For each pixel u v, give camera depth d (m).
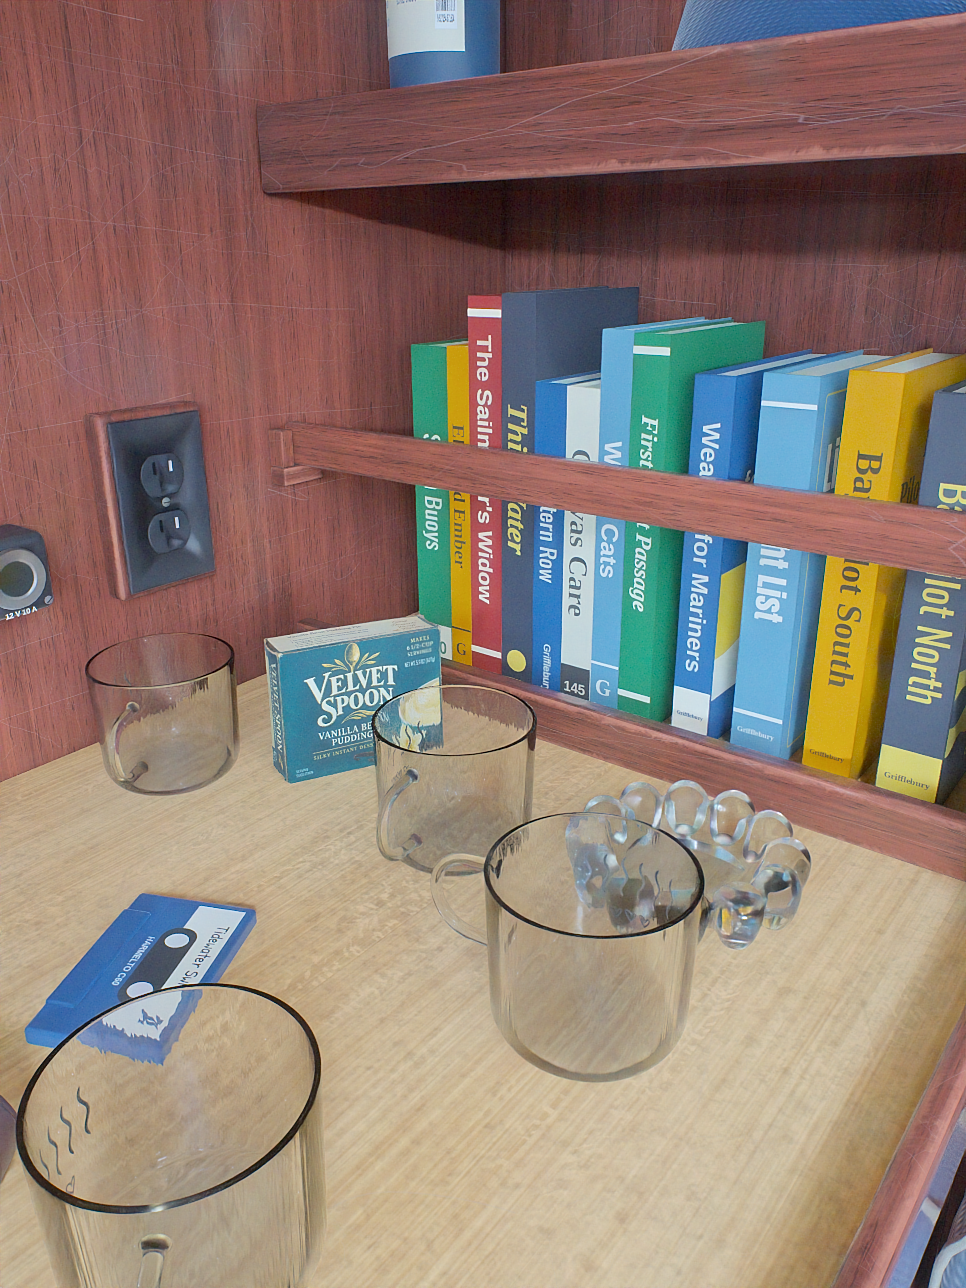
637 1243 0.346
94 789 0.640
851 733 0.613
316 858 0.565
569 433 0.677
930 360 0.620
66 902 0.529
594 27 0.821
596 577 0.697
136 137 0.632
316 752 0.642
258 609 0.796
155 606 0.719
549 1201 0.361
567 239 0.892
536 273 0.921
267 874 0.551
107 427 0.637
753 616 0.634
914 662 0.576
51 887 0.542
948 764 0.597
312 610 0.843
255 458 0.761
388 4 0.678
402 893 0.534
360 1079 0.415
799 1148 0.381
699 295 0.832
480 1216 0.356
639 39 0.801
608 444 0.660
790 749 0.667
